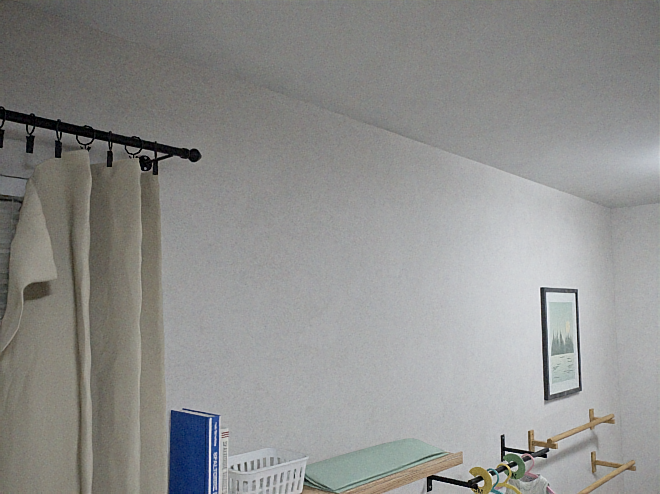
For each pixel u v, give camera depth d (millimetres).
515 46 1377
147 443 1235
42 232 1002
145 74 1362
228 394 1473
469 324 2342
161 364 1238
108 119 1289
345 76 1551
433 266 2182
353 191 1876
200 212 1448
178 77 1427
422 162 2174
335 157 1824
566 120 1928
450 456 1725
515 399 2584
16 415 1062
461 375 2274
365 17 1236
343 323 1801
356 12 1215
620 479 3480
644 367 3483
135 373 1108
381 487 1487
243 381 1509
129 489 1087
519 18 1243
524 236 2757
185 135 1431
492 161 2469
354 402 1814
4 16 1146
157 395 1237
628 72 1534
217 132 1501
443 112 1843
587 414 3174
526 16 1235
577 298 3123
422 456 1696
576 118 1908
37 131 1177
